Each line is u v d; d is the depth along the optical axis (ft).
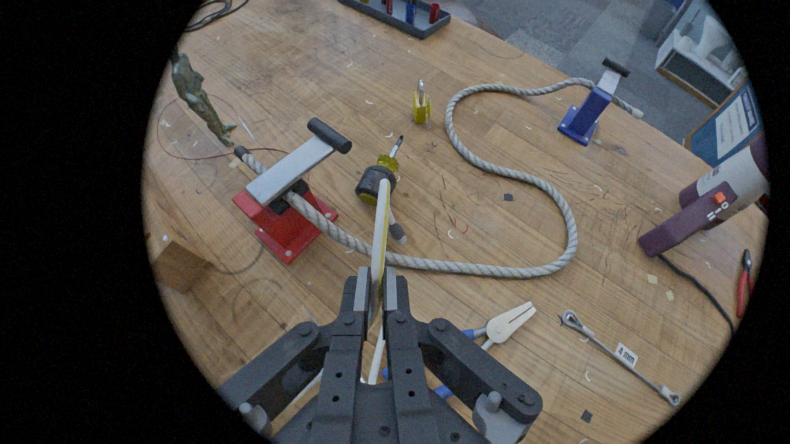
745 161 1.061
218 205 1.011
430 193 1.203
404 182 1.210
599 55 7.947
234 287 0.876
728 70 7.399
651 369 0.953
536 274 1.054
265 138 1.208
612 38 8.823
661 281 1.162
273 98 1.338
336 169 1.188
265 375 0.284
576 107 1.650
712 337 1.049
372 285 0.507
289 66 1.477
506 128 1.488
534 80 1.762
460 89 1.592
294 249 0.960
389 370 0.359
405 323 0.404
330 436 0.223
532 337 0.965
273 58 1.495
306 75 1.458
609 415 0.851
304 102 1.355
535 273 1.053
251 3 1.788
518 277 1.047
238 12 1.710
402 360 0.328
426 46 1.764
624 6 11.016
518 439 0.319
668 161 1.595
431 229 1.117
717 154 4.337
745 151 1.079
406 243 1.070
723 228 1.399
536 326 0.987
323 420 0.238
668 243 1.113
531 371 0.904
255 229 0.994
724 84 7.073
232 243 0.950
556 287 1.076
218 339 0.780
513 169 1.349
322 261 0.982
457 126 1.436
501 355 0.918
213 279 0.873
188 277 0.812
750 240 1.397
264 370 0.290
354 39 1.691
